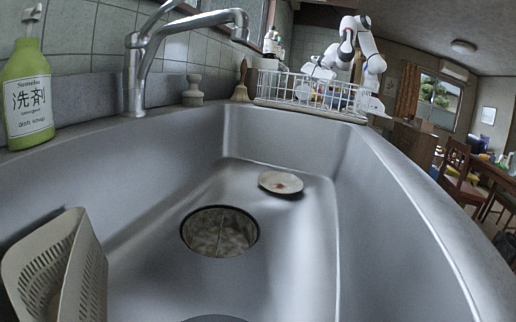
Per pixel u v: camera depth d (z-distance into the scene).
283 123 0.591
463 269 0.061
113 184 0.262
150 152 0.340
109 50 0.270
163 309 0.175
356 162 0.378
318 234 0.348
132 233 0.280
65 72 0.200
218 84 0.683
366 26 0.983
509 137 1.736
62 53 0.182
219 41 0.638
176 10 0.393
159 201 0.378
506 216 1.283
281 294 0.224
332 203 0.458
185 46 0.480
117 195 0.272
